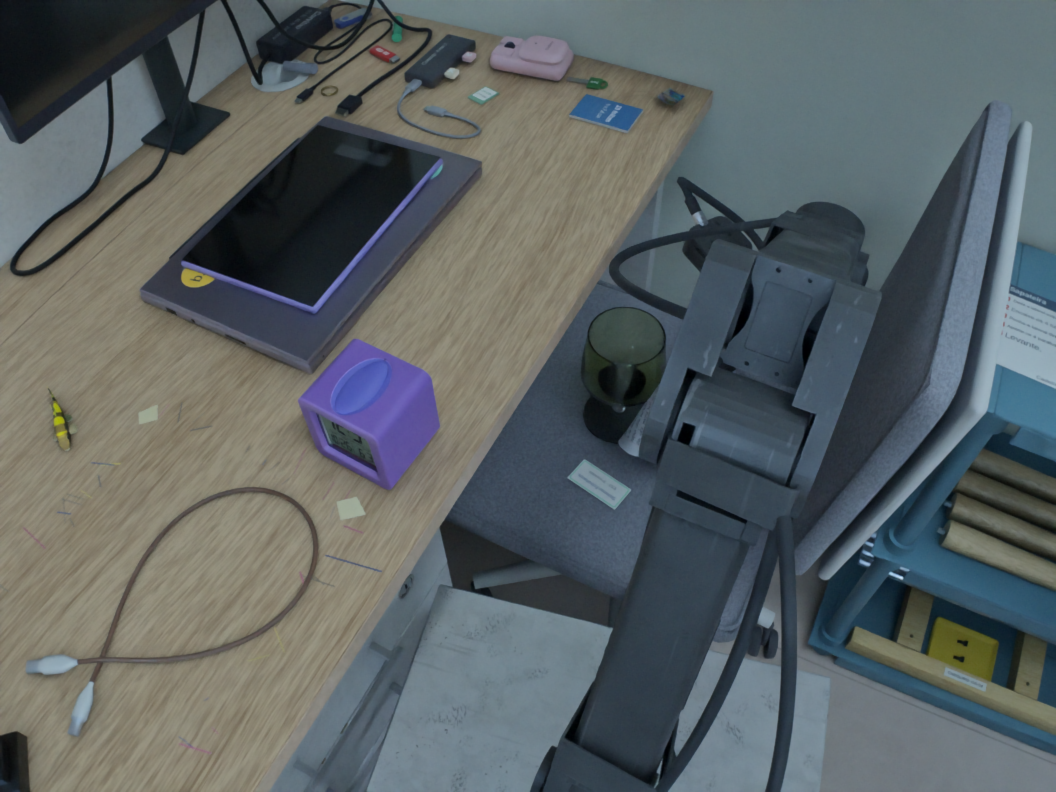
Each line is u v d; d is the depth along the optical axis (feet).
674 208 3.957
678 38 3.278
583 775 1.569
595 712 1.550
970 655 4.198
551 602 4.609
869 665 4.203
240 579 2.090
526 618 2.309
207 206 2.971
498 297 2.660
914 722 4.140
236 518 2.196
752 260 1.305
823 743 2.078
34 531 2.175
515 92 3.355
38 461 2.314
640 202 2.933
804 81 3.156
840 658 4.254
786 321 1.339
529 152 3.109
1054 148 2.840
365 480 2.262
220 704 1.895
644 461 3.354
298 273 2.605
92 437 2.362
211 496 2.221
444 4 3.679
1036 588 3.312
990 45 2.693
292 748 1.886
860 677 4.300
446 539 4.854
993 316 1.901
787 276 1.313
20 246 2.886
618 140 3.146
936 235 2.301
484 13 3.619
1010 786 3.908
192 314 2.566
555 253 2.776
